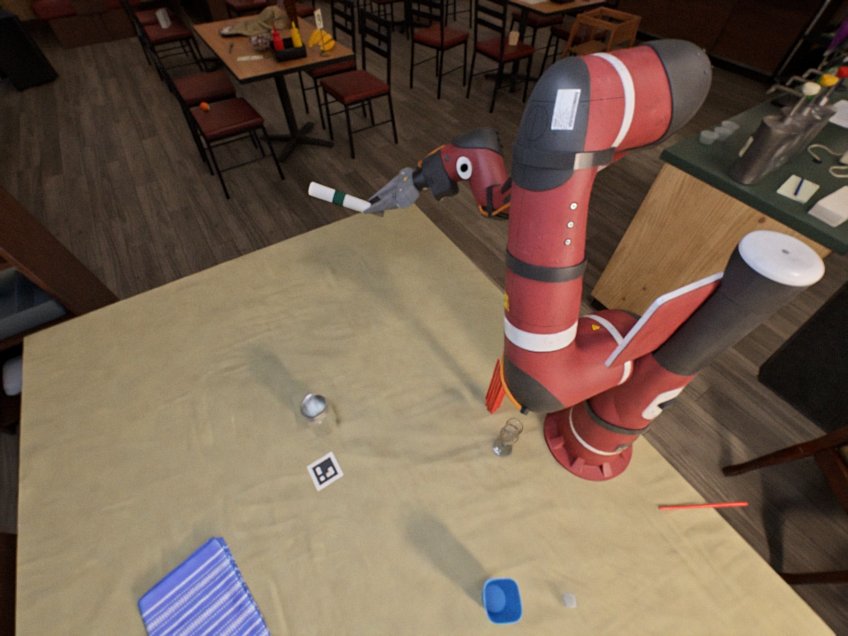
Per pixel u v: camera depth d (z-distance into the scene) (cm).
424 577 71.5
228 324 107.6
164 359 100.3
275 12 259.5
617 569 72.5
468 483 82.0
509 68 415.2
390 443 87.2
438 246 128.6
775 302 40.3
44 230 146.1
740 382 178.9
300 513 78.1
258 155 299.1
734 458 156.9
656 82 36.8
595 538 75.8
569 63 35.0
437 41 332.3
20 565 71.6
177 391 94.7
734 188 122.6
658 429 164.4
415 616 67.9
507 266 48.7
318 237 130.8
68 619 66.8
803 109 112.5
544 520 77.7
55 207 256.7
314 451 85.9
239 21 273.6
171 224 246.2
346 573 71.8
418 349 103.1
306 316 109.6
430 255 125.8
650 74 36.4
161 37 338.5
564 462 83.9
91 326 106.7
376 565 72.7
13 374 160.5
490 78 397.4
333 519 77.5
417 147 308.6
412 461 84.8
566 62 35.2
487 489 81.3
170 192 267.9
